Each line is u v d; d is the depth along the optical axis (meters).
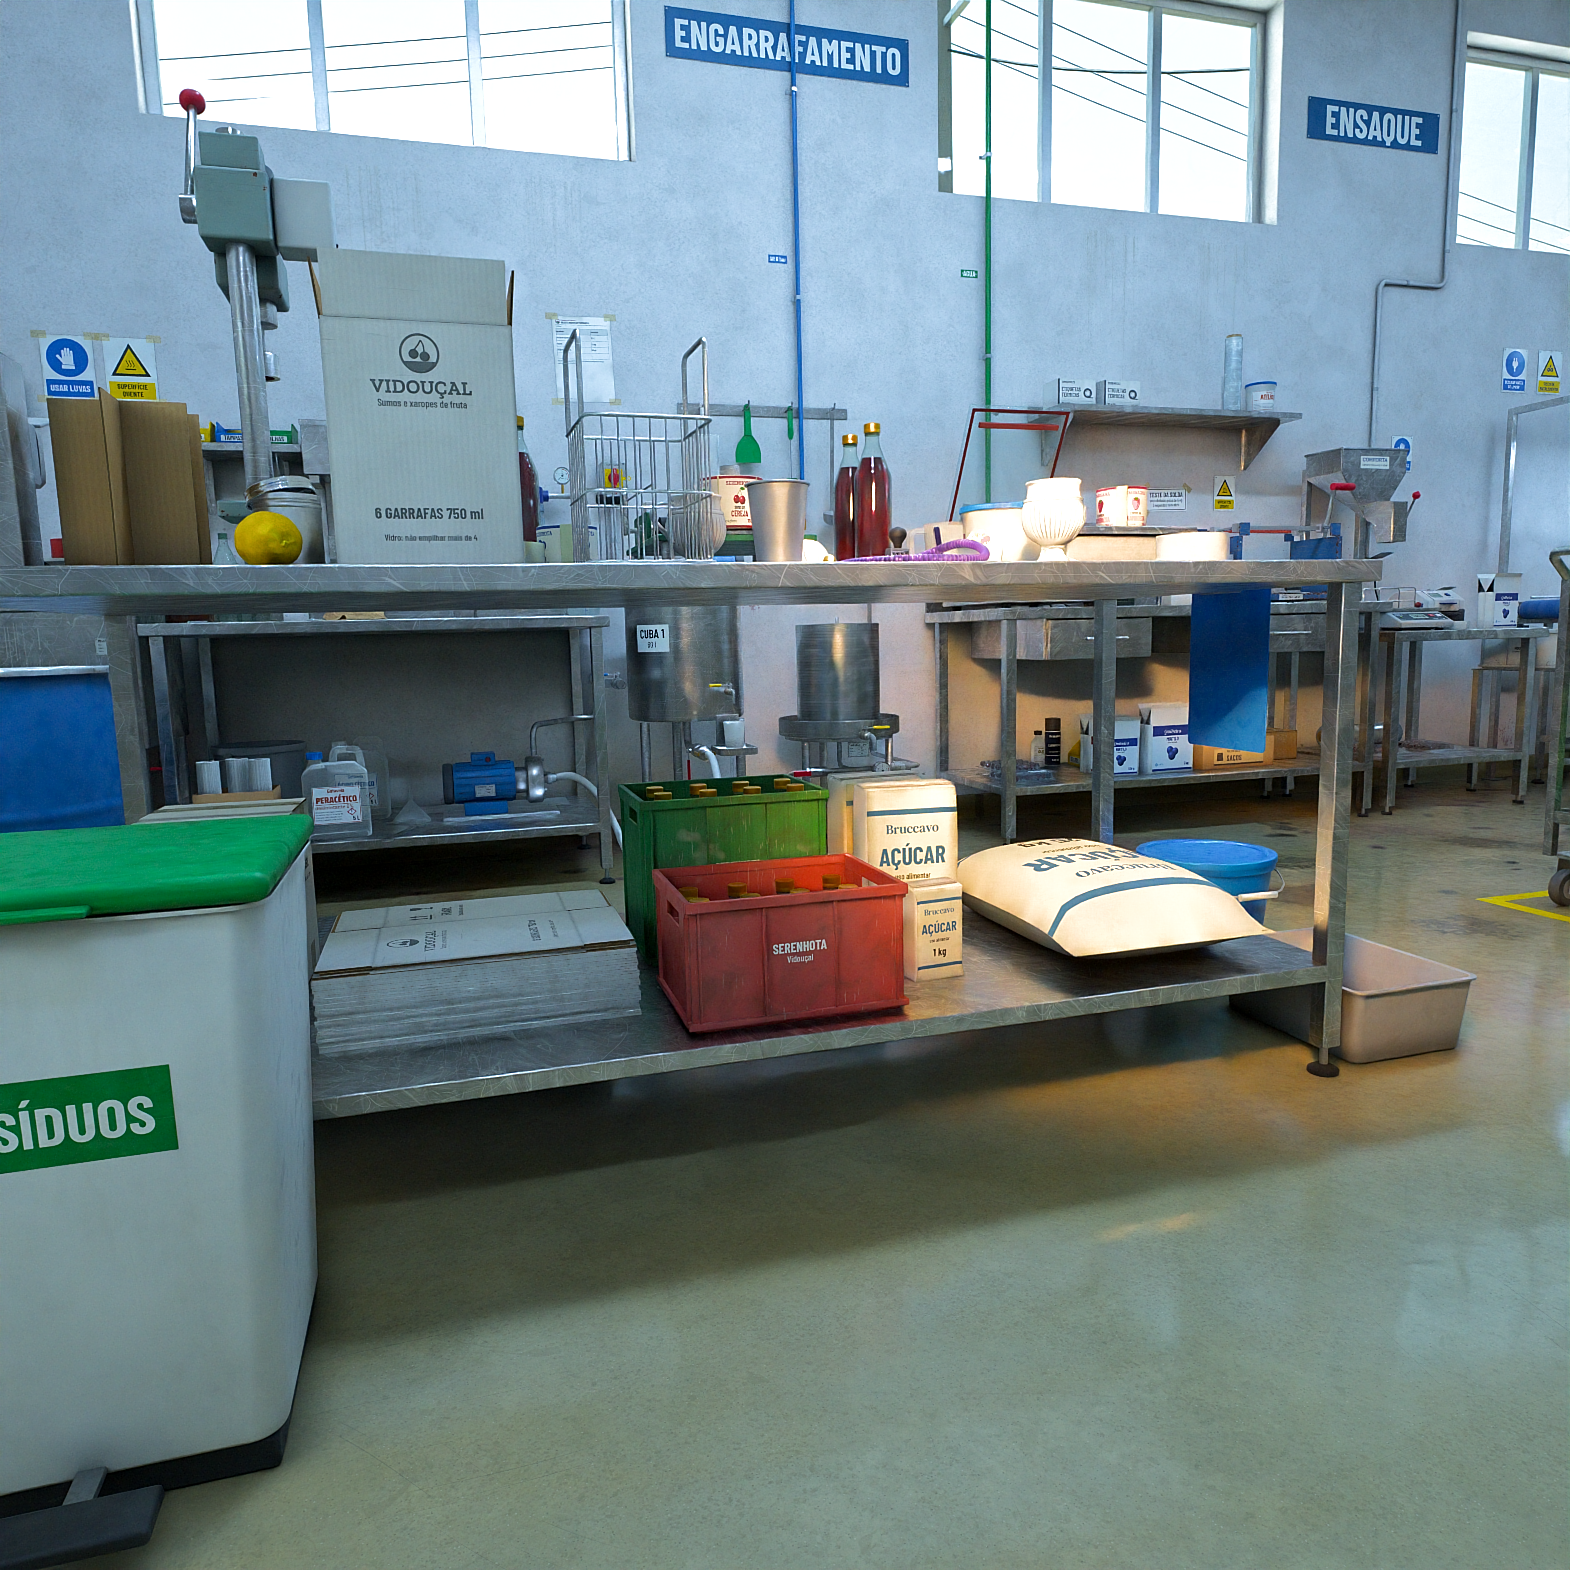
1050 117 4.529
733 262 4.124
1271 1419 1.086
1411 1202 1.486
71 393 3.565
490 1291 1.334
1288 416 4.602
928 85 4.256
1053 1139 1.696
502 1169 1.643
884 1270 1.358
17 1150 0.936
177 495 1.348
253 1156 0.997
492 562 1.456
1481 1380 1.135
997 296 4.442
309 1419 1.120
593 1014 1.698
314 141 3.679
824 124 4.159
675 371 4.111
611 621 4.155
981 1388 1.141
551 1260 1.398
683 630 3.673
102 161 3.515
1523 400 5.274
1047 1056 2.026
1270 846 3.895
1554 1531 0.945
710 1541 0.957
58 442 1.305
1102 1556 0.931
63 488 1.313
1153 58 4.628
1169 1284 1.314
